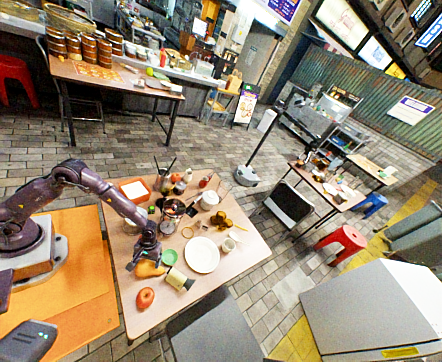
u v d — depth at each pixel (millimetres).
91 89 2187
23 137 1916
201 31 4787
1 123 1944
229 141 3650
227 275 872
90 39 1841
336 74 5072
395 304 1134
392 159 4305
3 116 2019
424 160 3934
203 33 4831
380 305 1195
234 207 1231
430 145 3953
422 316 1028
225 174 2780
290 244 2225
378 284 1224
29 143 1889
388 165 4367
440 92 3781
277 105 2161
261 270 1817
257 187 2850
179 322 901
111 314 1176
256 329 1429
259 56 6270
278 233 2288
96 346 1073
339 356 1347
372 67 4502
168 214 763
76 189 1710
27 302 708
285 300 1685
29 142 1898
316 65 5440
